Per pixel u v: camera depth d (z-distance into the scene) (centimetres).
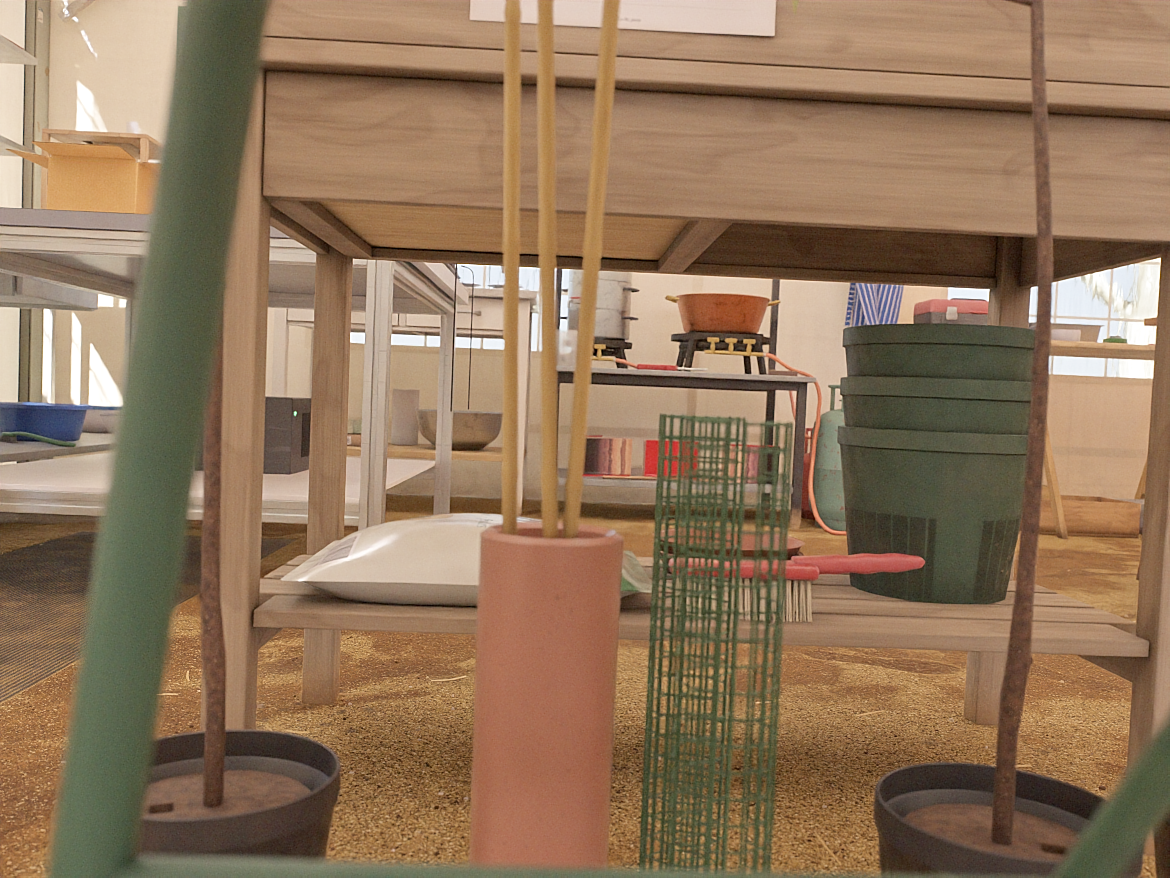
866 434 127.6
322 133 102.5
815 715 153.1
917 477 123.8
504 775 70.1
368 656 176.0
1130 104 102.7
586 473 399.1
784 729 145.8
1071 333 390.3
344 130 102.6
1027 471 75.6
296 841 73.3
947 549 124.0
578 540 69.6
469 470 454.8
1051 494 394.3
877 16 101.4
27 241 207.2
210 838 69.0
